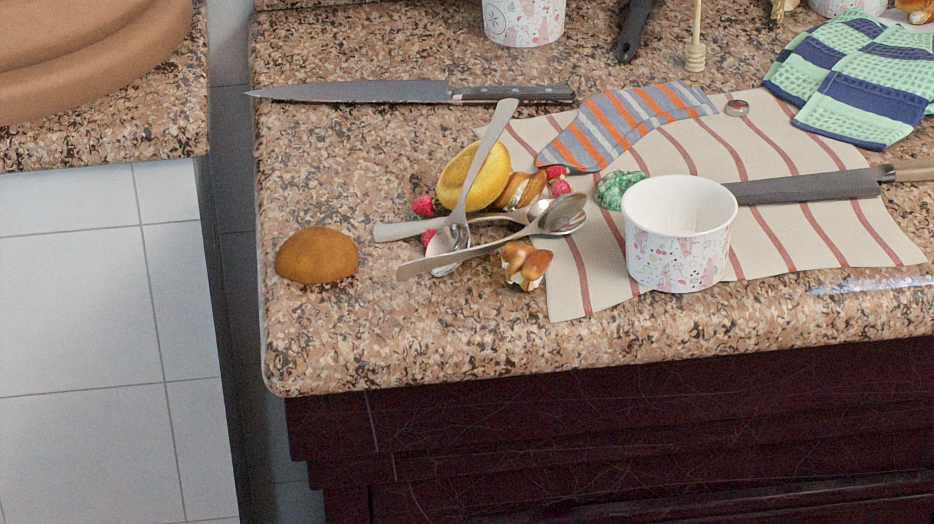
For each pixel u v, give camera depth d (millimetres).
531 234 1577
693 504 1623
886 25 1906
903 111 1710
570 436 1563
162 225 1803
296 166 1691
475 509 1611
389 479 1565
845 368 1542
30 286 1824
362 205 1628
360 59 1874
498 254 1553
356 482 1562
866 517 1676
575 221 1579
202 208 1864
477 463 1567
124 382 1904
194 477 1987
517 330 1461
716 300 1485
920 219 1581
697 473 1620
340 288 1516
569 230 1565
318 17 1963
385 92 1794
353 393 1492
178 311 1863
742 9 1949
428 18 1952
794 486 1638
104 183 1769
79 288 1832
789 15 1933
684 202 1544
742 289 1498
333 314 1484
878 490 1637
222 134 2082
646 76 1824
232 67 2036
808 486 1638
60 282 1825
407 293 1507
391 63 1864
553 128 1736
